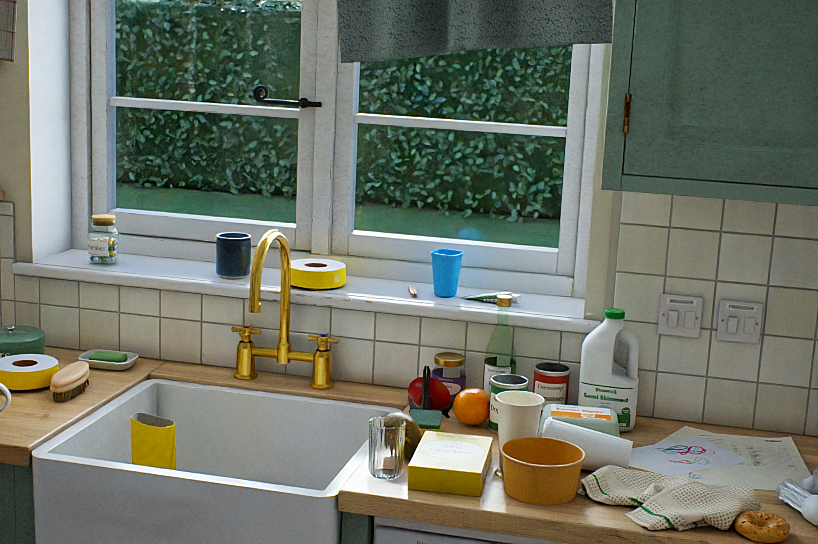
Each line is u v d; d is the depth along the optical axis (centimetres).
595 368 254.4
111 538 230.8
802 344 255.4
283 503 220.6
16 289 297.2
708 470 236.6
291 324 281.9
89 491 229.8
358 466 231.0
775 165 221.8
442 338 273.8
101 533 231.1
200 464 279.2
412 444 233.9
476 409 252.2
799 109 219.3
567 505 217.2
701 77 222.2
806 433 258.7
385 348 277.5
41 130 294.0
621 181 228.9
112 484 228.3
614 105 226.5
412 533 221.4
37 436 238.8
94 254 294.6
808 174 220.7
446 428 253.7
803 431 258.9
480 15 144.2
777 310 255.3
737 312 256.4
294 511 220.4
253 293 255.6
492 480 227.0
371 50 150.5
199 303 286.3
